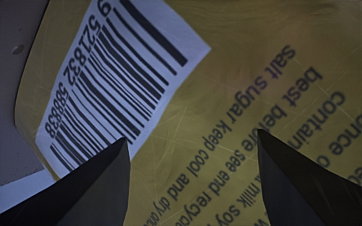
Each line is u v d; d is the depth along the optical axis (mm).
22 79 280
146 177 240
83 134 257
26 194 918
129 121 237
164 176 237
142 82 224
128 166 182
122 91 233
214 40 210
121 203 170
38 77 268
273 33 201
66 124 264
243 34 206
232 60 208
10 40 252
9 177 360
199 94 213
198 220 235
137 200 252
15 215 130
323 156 198
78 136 261
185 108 217
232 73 208
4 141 319
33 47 266
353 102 194
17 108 294
